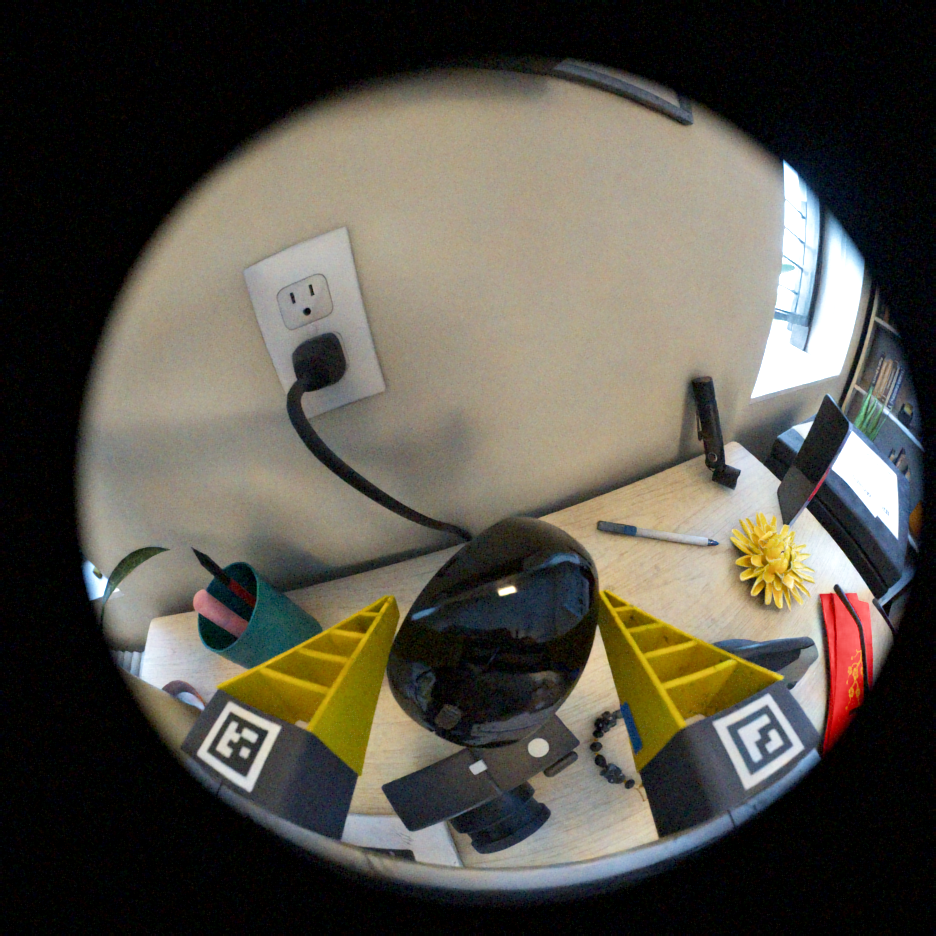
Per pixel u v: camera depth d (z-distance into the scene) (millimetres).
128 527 136
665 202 140
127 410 93
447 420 223
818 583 181
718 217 150
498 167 110
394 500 163
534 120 87
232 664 182
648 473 365
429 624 81
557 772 101
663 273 187
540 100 74
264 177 64
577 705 171
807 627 155
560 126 91
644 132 92
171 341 94
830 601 153
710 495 299
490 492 288
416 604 86
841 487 217
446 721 76
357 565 293
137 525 143
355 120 61
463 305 170
